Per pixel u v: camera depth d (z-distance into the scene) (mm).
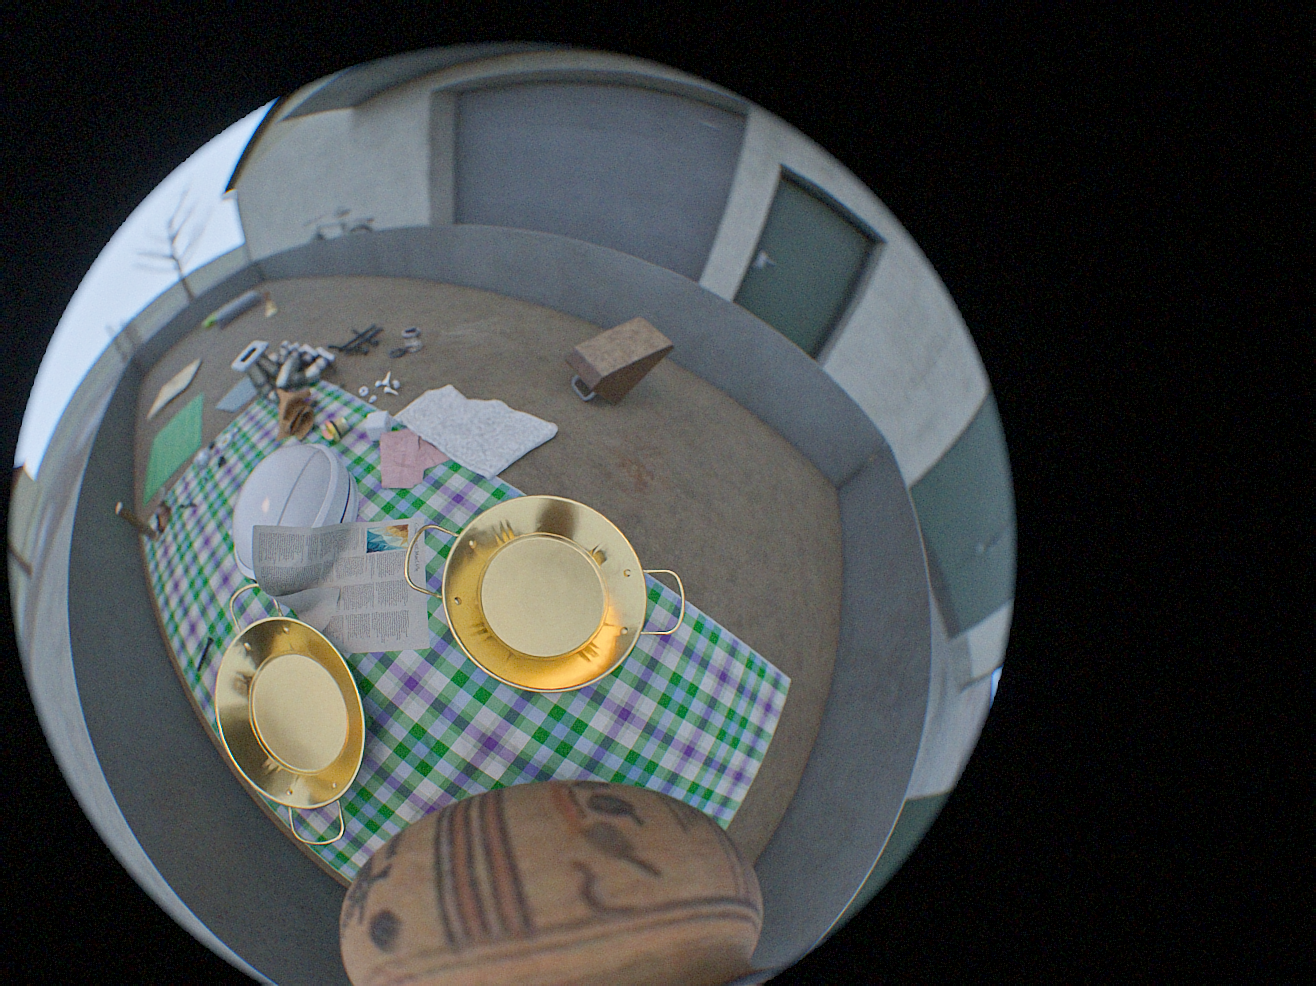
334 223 2428
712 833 111
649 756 350
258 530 323
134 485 498
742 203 729
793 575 490
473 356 708
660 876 78
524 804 151
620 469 564
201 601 391
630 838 109
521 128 963
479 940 54
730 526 528
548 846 110
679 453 601
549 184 1578
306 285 1169
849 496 562
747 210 757
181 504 465
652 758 349
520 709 379
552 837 117
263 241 3060
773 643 426
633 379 582
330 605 418
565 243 646
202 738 269
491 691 387
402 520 489
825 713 350
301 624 355
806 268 910
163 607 368
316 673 373
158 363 1020
